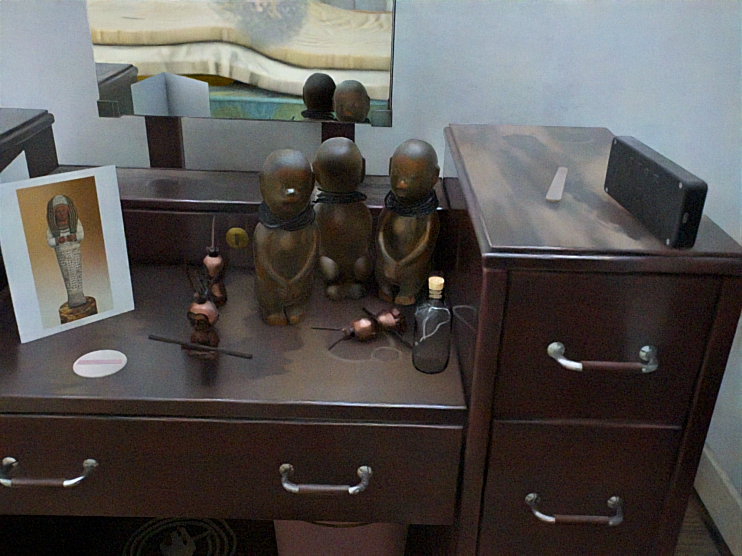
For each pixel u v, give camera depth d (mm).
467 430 712
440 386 739
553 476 735
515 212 706
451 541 821
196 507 766
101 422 719
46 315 799
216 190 977
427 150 822
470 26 1066
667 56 1082
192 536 1248
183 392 718
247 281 946
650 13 1056
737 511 1222
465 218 779
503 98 1111
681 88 1102
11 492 759
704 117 1120
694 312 652
